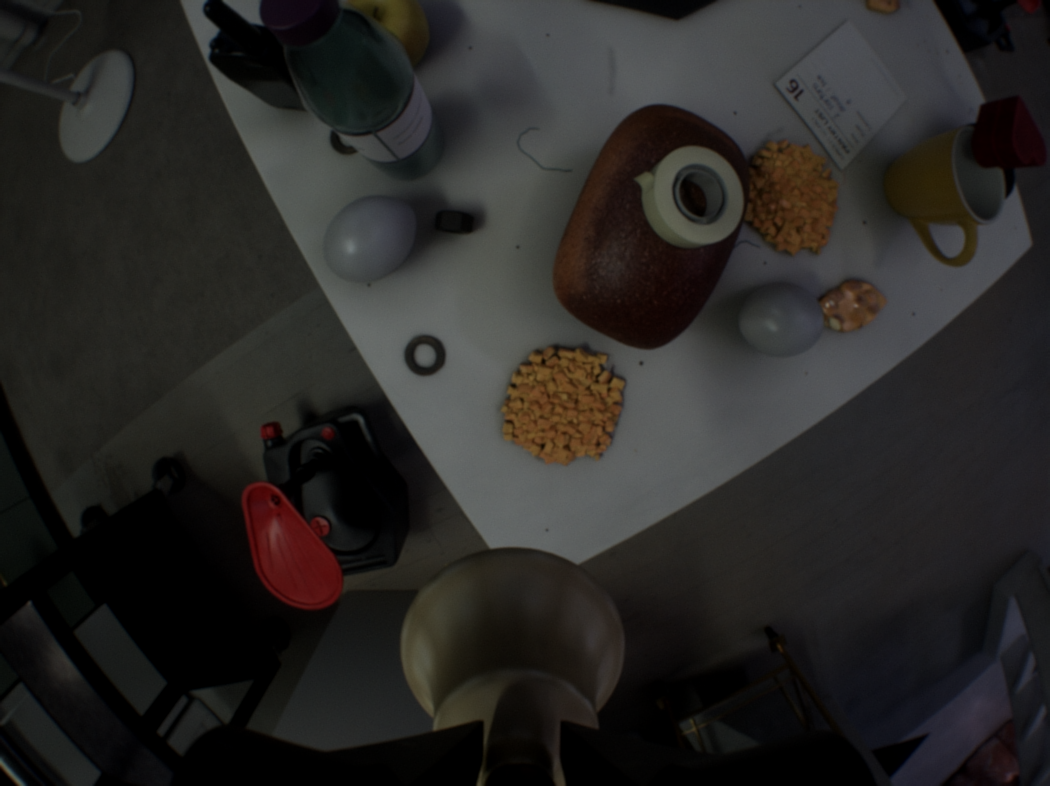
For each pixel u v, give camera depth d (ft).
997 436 4.024
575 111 1.129
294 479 2.910
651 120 0.818
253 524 2.593
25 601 1.656
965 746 5.842
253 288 3.539
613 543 1.381
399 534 3.518
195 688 3.686
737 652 4.422
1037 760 2.310
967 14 2.490
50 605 1.854
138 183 3.287
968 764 5.932
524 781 0.245
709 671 4.464
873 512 4.122
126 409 3.719
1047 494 4.299
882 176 1.165
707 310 1.244
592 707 0.331
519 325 1.242
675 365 1.273
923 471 4.054
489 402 1.282
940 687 4.992
